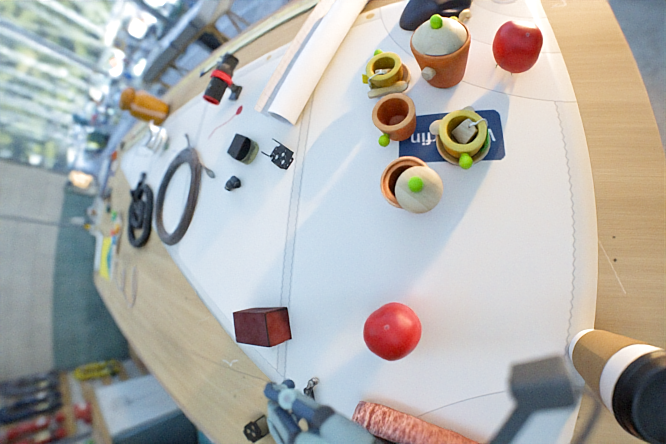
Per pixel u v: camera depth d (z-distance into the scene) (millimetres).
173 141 672
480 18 246
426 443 182
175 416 1307
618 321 139
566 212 182
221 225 442
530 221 201
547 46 199
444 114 262
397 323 199
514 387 66
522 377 67
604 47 162
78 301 1995
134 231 773
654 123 135
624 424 74
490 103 234
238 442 351
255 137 431
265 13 2106
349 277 294
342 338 285
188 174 560
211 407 401
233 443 357
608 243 156
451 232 242
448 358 220
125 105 629
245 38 560
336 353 285
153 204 674
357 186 307
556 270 180
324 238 320
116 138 6080
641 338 124
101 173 1789
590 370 113
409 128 255
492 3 238
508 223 212
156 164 730
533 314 185
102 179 1635
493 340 201
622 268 145
